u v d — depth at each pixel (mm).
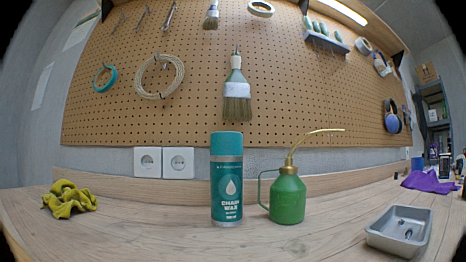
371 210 230
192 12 435
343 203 318
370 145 495
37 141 312
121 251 134
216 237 217
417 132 664
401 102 590
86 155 373
